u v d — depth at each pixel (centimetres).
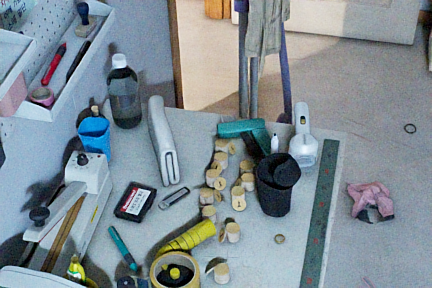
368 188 251.8
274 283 138.4
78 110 168.0
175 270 134.6
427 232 240.5
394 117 282.2
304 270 140.5
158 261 136.1
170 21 231.0
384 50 313.8
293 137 160.3
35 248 145.9
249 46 163.2
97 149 157.6
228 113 286.1
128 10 191.8
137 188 155.2
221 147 161.7
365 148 270.1
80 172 146.7
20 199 145.0
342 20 314.5
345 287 225.5
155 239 146.9
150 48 216.2
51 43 143.8
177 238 141.8
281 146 165.7
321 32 321.3
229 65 308.6
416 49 313.8
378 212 247.3
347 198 252.2
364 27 314.3
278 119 226.1
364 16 310.5
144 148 166.2
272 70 305.4
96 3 151.6
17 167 141.6
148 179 159.1
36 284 119.6
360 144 271.7
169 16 229.7
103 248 145.5
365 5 307.1
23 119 141.1
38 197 153.4
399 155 267.0
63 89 132.4
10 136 136.8
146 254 144.2
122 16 188.0
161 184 157.9
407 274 228.5
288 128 170.1
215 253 143.9
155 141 157.5
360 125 279.3
